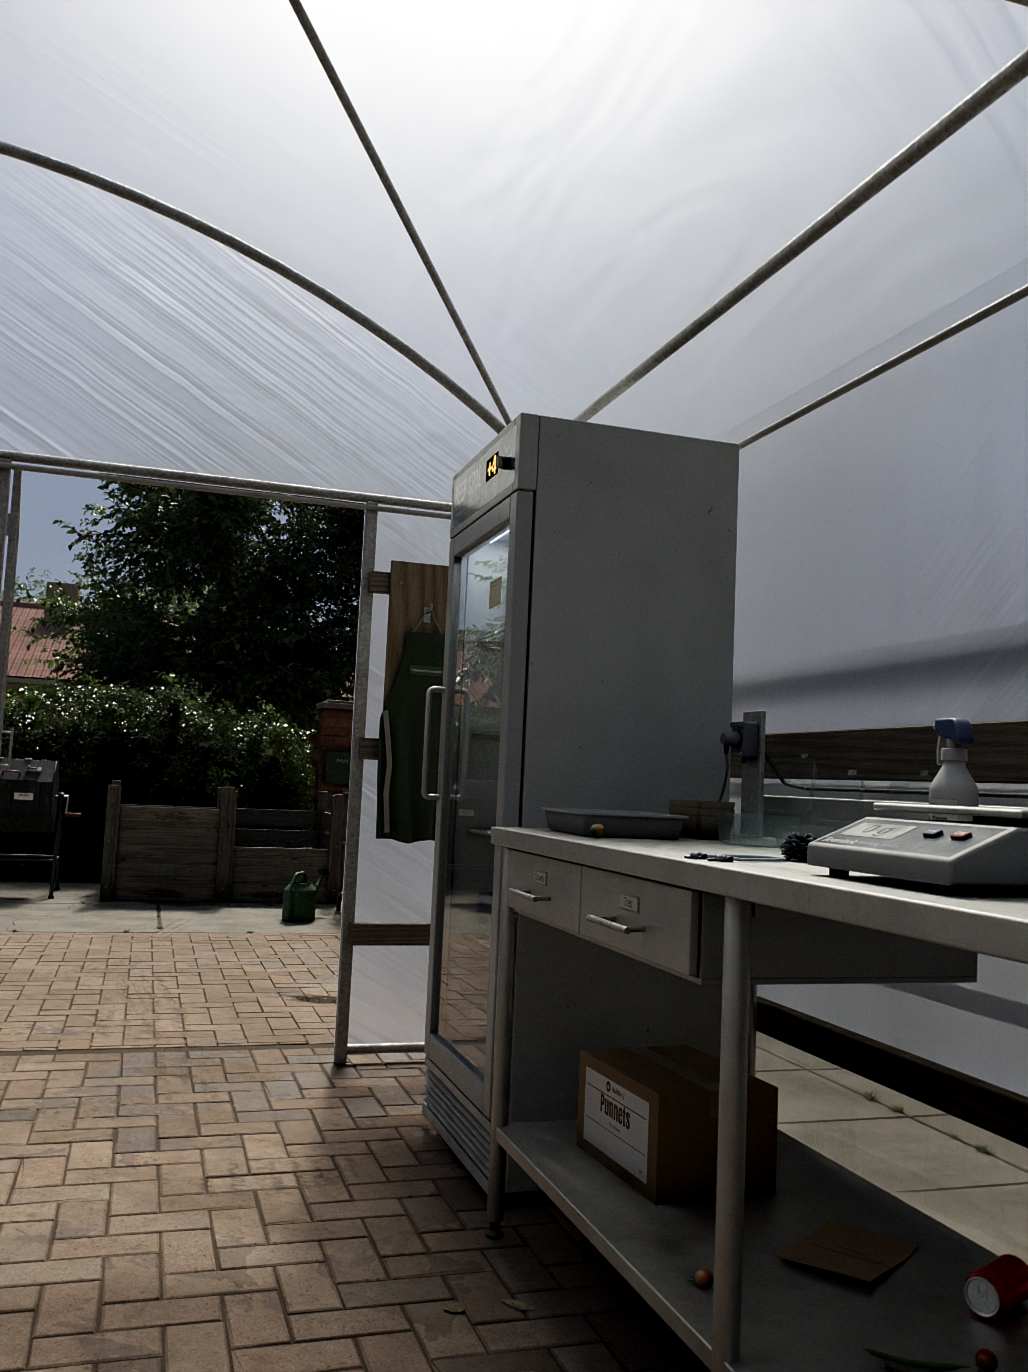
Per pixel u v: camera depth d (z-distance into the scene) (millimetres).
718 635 3006
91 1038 4235
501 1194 2547
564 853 2185
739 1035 1586
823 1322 1676
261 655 16026
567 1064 2799
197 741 10642
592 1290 2302
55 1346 1983
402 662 4096
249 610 16763
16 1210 2575
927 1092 2247
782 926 1765
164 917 7712
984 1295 1711
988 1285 1709
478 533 3194
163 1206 2640
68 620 17160
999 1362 1580
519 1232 2585
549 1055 2787
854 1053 2481
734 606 3027
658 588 2964
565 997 2810
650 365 2822
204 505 15535
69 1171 2838
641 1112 2189
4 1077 3652
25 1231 2462
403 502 4226
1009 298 2175
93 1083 3628
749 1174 2188
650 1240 1952
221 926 7396
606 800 2879
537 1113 2768
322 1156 3031
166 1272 2296
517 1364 1995
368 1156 3049
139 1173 2846
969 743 1710
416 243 3171
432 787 4073
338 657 17108
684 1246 1933
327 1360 1980
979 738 2176
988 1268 1734
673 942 1773
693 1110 2156
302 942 6849
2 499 3810
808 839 1787
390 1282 2294
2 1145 3014
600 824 2266
